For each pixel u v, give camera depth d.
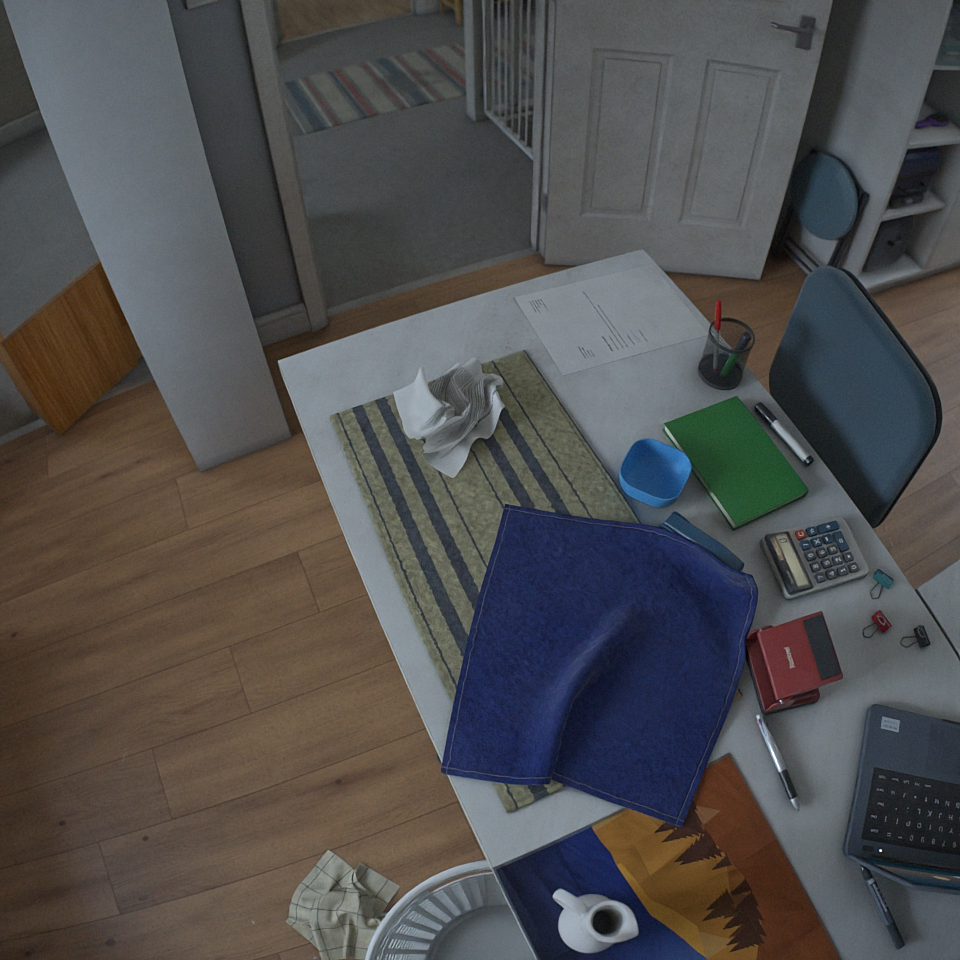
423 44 3.651
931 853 0.803
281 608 1.864
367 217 2.723
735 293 2.460
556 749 0.919
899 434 1.079
